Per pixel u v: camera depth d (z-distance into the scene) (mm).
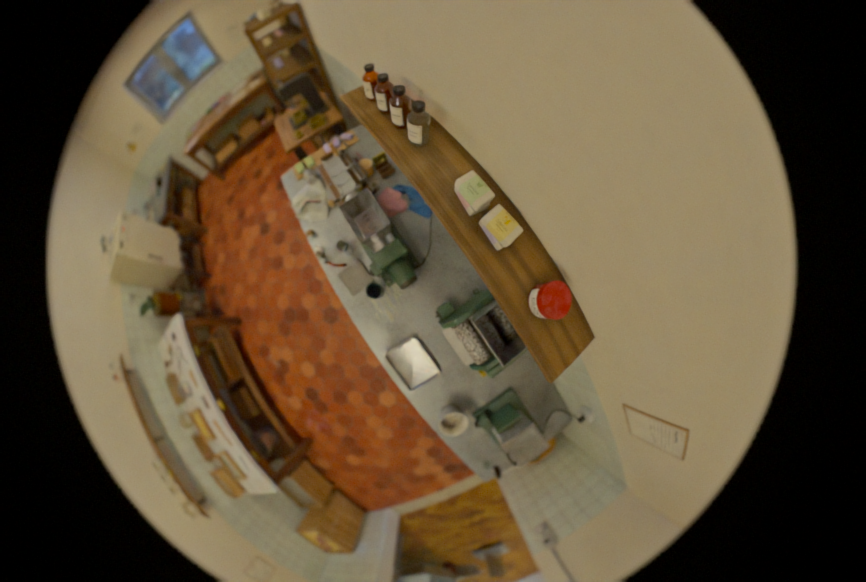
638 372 337
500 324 857
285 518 837
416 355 1053
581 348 485
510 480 1263
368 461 1637
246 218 2100
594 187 290
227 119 1538
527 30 177
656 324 256
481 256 530
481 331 739
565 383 862
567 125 262
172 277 1366
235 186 2192
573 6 87
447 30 288
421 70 471
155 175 1352
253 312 1910
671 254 187
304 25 747
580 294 485
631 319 329
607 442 604
